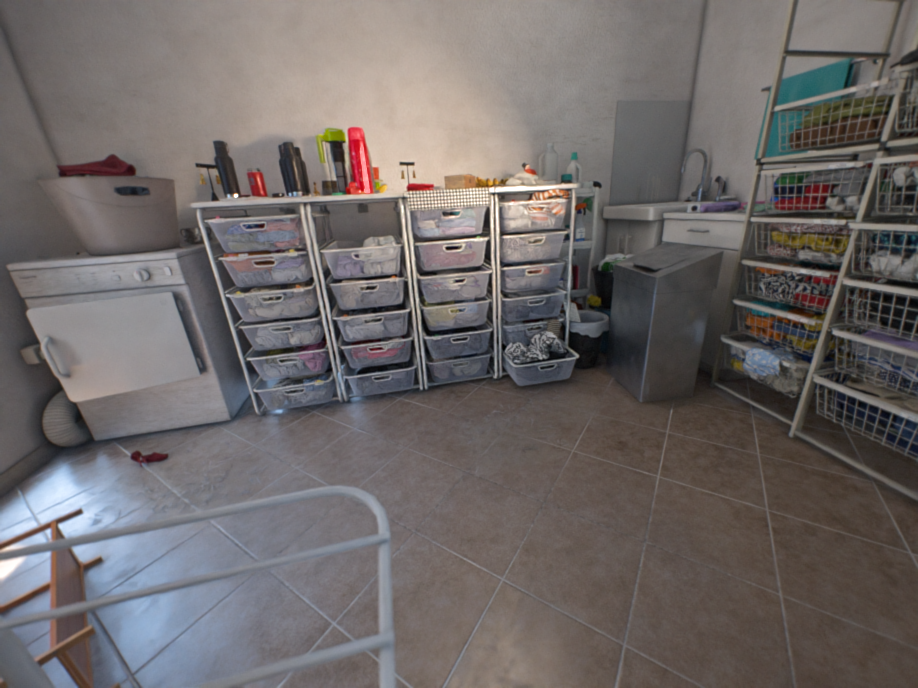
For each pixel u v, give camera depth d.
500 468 1.435
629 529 1.144
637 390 1.847
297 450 1.612
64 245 1.877
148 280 1.557
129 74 1.846
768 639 0.847
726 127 2.305
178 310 1.594
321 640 0.895
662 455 1.456
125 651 0.895
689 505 1.218
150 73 1.862
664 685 0.778
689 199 2.650
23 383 1.584
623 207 2.405
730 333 1.828
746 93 2.157
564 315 2.262
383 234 2.372
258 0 1.860
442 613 0.939
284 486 1.405
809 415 1.654
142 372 1.602
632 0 2.235
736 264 1.704
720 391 1.889
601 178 2.567
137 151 1.955
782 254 1.550
